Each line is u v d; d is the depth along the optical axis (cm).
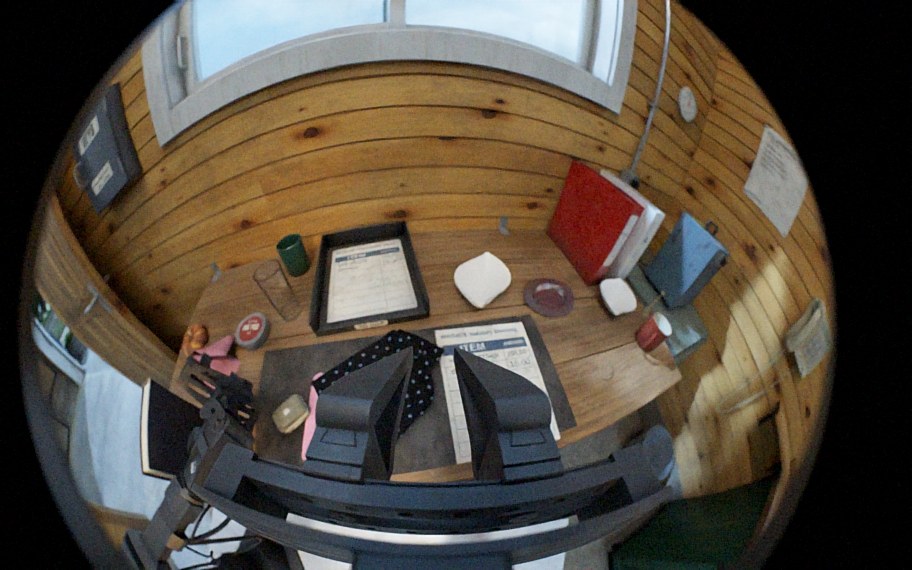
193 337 45.9
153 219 35.7
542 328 51.8
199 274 60.6
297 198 53.6
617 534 67.8
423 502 5.1
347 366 45.3
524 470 5.7
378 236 67.9
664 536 40.6
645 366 45.6
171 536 7.9
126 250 35.3
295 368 44.7
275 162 43.3
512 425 6.8
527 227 76.7
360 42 23.0
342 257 63.4
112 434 64.1
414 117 42.6
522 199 66.7
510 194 65.4
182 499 11.6
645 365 45.8
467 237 70.8
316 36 21.4
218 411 19.3
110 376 94.3
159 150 21.7
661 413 88.4
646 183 58.4
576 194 55.2
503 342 49.4
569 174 54.9
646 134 38.3
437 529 6.1
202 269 59.6
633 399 40.8
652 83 21.9
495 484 5.7
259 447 34.7
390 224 65.4
